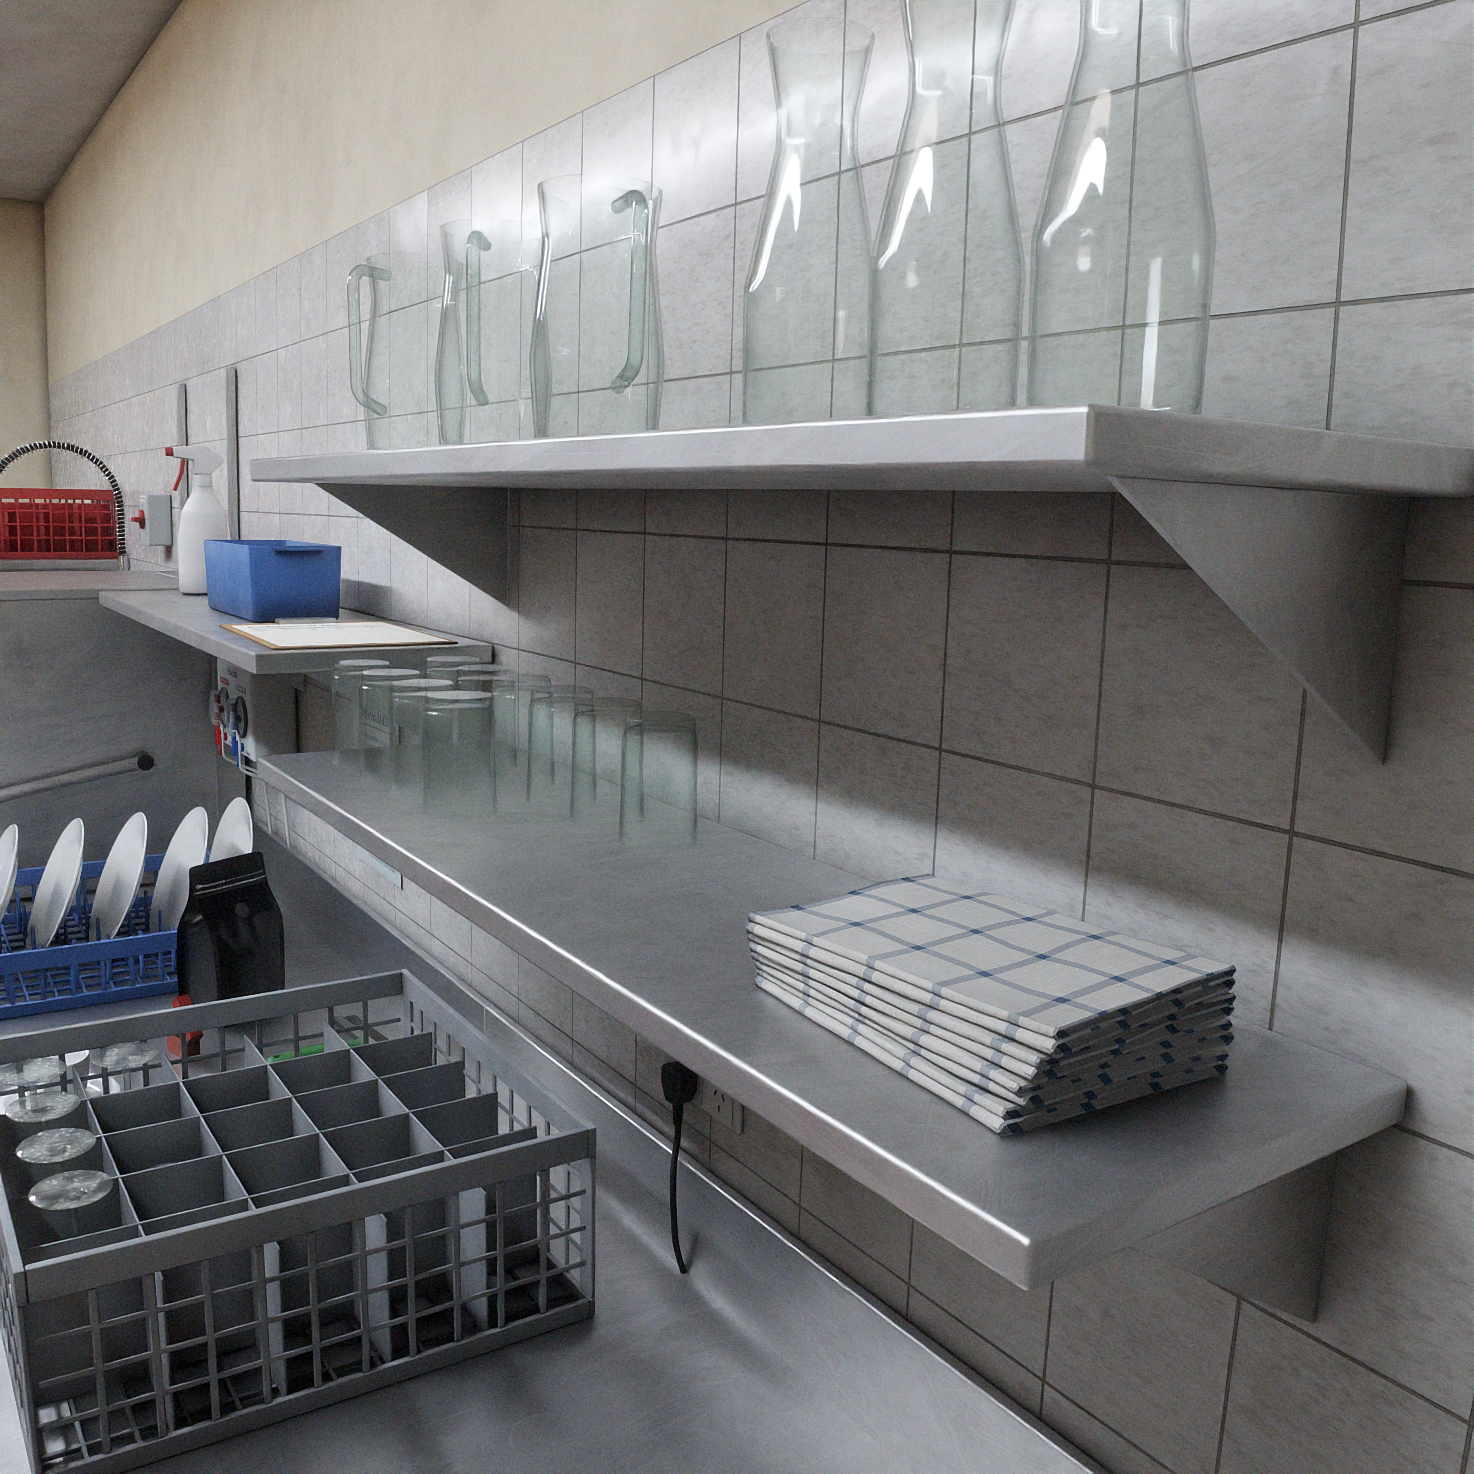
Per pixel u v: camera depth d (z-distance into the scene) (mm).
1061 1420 945
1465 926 681
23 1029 1901
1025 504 921
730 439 685
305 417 2285
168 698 2607
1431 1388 708
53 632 2470
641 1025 805
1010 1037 650
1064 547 894
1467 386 662
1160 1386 867
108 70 3393
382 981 1622
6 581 2648
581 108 1406
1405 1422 722
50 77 3447
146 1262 1017
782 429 647
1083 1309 921
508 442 908
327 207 2125
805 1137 670
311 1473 1041
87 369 4243
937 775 1014
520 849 1148
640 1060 1434
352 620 1956
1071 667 896
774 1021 776
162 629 1941
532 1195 1337
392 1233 1254
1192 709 817
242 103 2522
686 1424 1119
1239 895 797
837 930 774
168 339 3182
